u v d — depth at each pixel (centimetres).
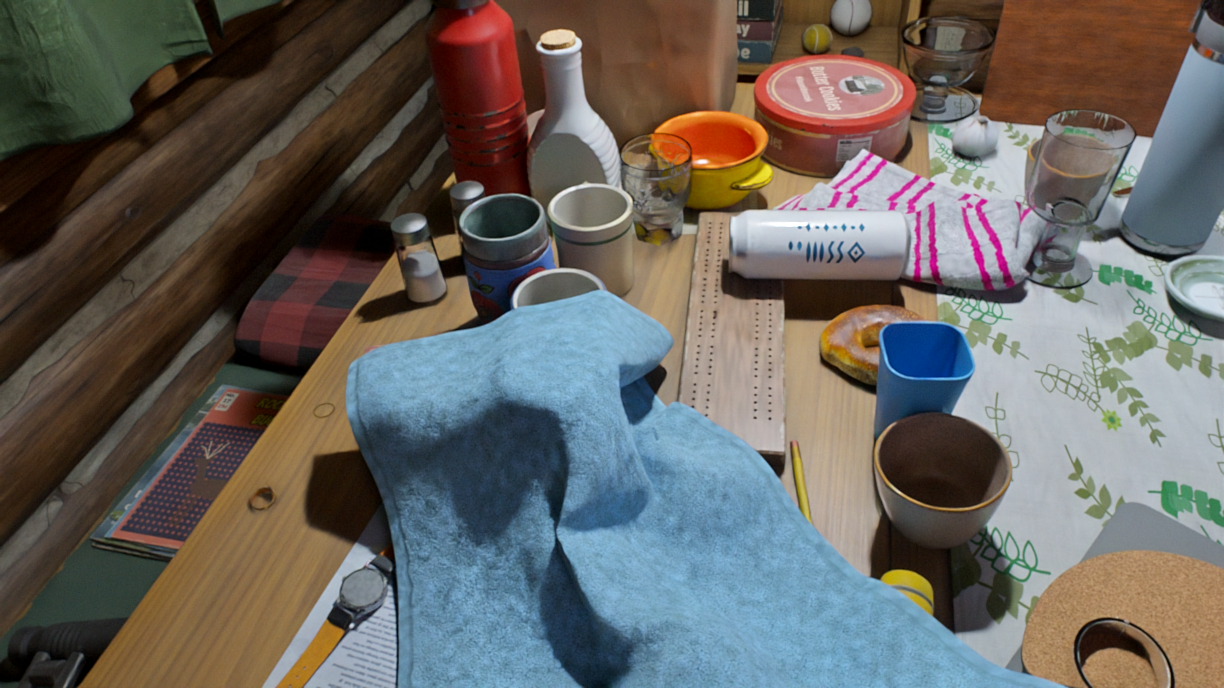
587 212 85.9
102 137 117.8
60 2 92.3
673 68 97.7
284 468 71.1
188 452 113.1
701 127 99.6
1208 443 67.1
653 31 95.3
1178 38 94.0
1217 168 77.0
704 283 83.1
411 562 61.1
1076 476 65.4
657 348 71.0
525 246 72.4
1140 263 84.3
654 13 93.8
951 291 82.7
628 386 75.1
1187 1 91.4
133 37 110.0
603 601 51.6
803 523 62.7
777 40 201.1
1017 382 73.2
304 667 57.2
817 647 54.7
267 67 157.7
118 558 102.9
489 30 82.2
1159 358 74.3
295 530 66.3
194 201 145.8
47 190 116.1
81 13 97.7
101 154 124.1
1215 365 73.3
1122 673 53.0
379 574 61.4
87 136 99.5
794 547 61.4
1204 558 58.9
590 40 97.9
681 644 48.4
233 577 63.4
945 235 82.3
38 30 91.2
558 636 54.3
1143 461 66.1
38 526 122.6
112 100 100.3
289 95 164.6
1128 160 98.4
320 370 79.9
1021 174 97.5
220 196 151.9
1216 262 80.6
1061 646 54.5
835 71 105.1
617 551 56.4
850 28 197.7
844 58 107.7
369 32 191.4
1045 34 98.3
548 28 98.1
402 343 69.1
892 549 62.0
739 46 192.2
